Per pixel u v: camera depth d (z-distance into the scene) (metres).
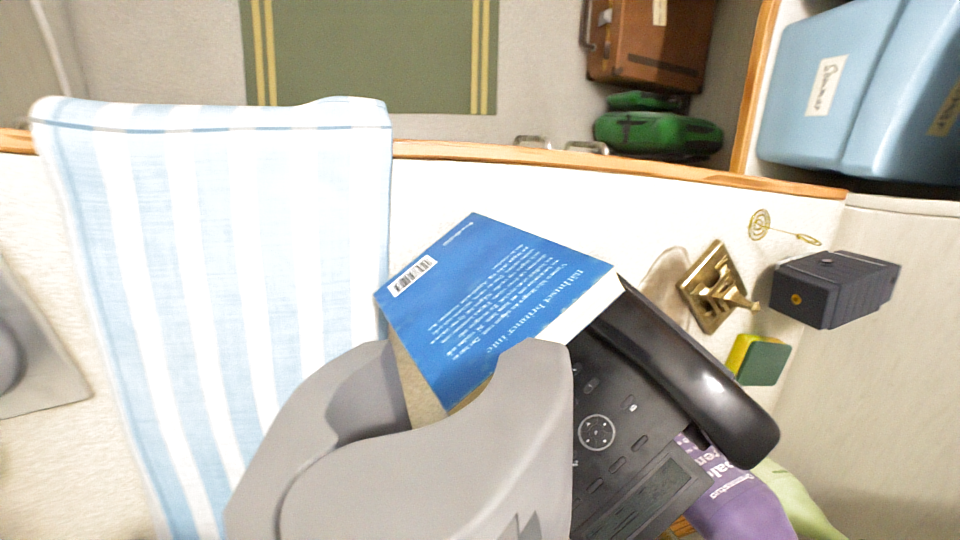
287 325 0.348
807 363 0.577
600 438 0.353
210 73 0.943
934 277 0.435
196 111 0.283
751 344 0.506
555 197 0.383
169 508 0.371
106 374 0.312
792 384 0.601
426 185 0.346
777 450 0.623
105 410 0.325
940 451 0.438
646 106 1.149
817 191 0.489
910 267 0.454
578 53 1.199
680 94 1.244
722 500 0.365
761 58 0.644
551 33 1.155
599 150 1.332
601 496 0.341
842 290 0.404
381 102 0.348
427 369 0.233
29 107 0.735
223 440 0.365
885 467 0.482
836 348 0.535
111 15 0.846
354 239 0.341
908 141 0.521
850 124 0.545
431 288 0.301
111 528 0.364
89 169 0.259
